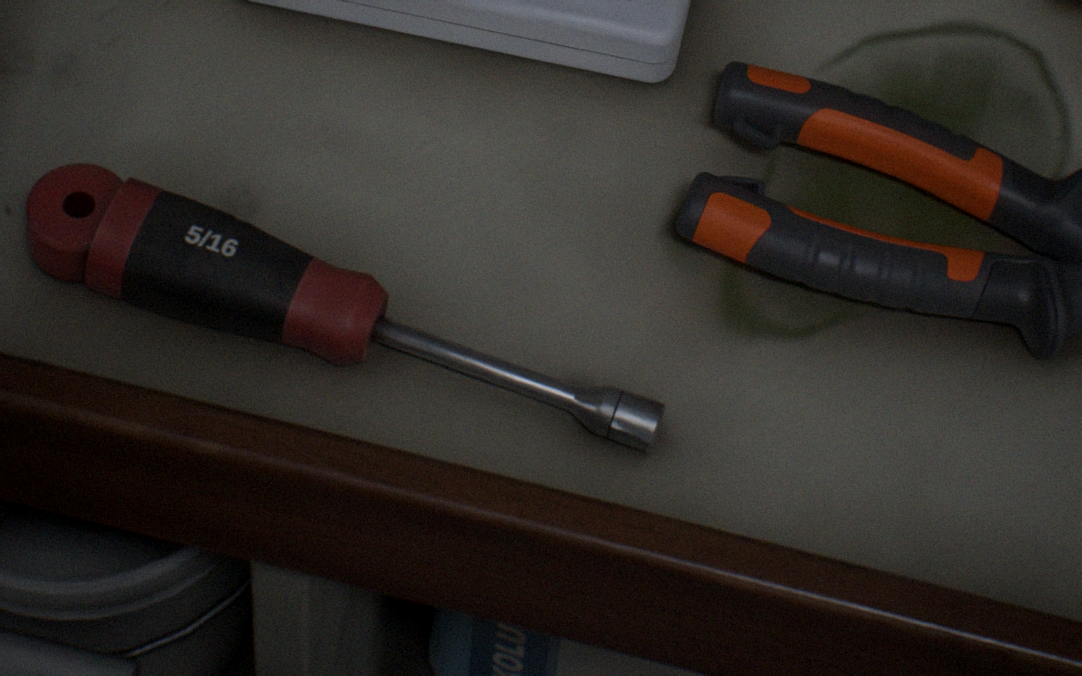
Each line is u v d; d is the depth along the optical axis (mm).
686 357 853
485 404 838
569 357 850
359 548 827
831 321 863
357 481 801
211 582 1077
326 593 946
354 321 825
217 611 1053
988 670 796
